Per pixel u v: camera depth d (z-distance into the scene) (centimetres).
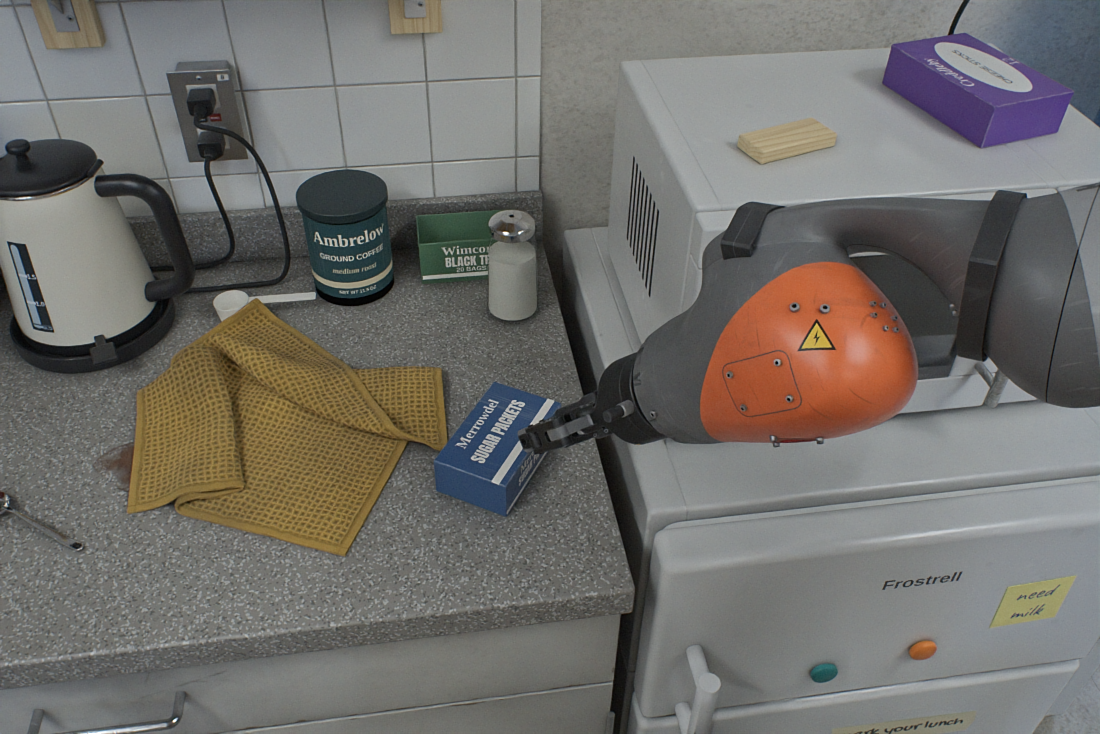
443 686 97.4
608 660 99.0
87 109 111.5
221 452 96.0
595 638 95.9
